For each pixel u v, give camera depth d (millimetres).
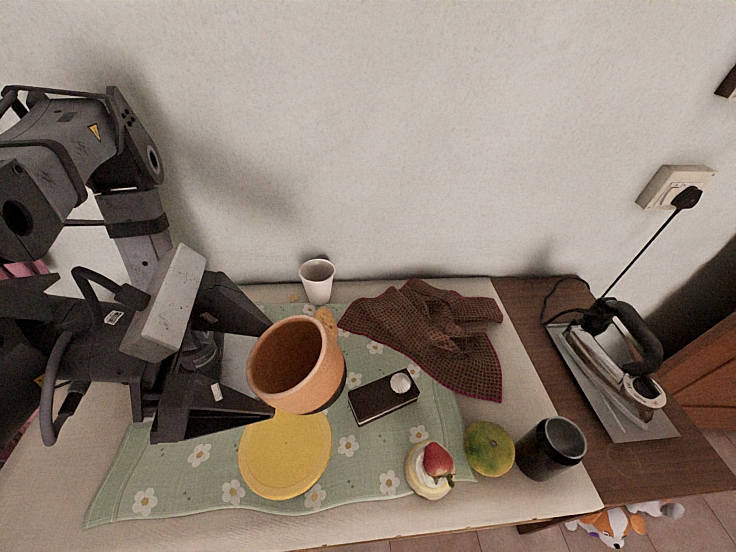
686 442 584
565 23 478
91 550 428
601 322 649
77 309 234
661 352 542
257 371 323
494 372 646
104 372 235
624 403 591
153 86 482
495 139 596
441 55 491
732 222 819
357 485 495
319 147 573
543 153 627
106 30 431
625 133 614
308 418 493
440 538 1080
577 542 1094
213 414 269
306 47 467
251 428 477
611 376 604
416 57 490
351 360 649
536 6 460
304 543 448
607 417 593
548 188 687
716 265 942
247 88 496
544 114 572
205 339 517
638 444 577
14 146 239
